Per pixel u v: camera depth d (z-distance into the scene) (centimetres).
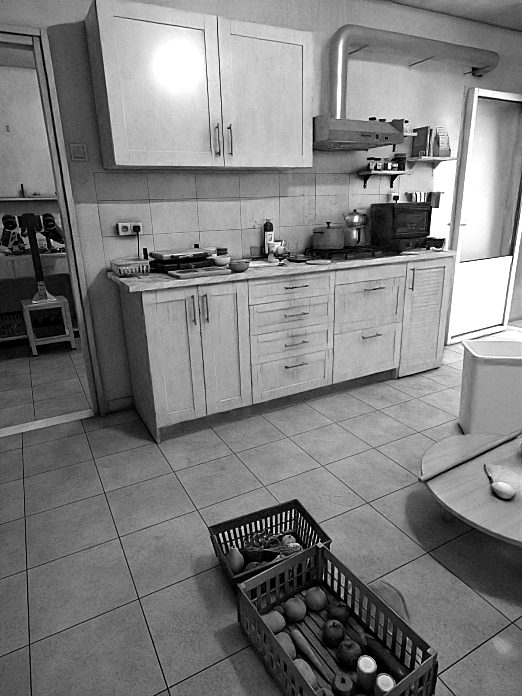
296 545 158.2
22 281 464.7
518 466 175.9
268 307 254.4
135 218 262.1
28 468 226.4
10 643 134.9
